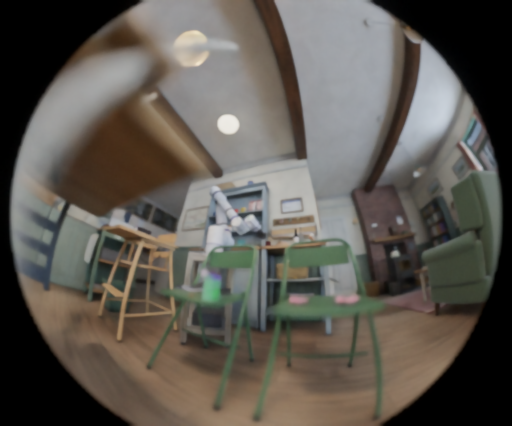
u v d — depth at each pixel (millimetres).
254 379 432
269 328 1196
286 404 254
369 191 3081
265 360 616
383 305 273
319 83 1290
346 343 693
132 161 181
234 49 270
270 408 238
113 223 1598
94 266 922
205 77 1269
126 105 98
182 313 793
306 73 1199
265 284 1316
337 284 2608
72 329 260
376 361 237
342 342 723
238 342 862
